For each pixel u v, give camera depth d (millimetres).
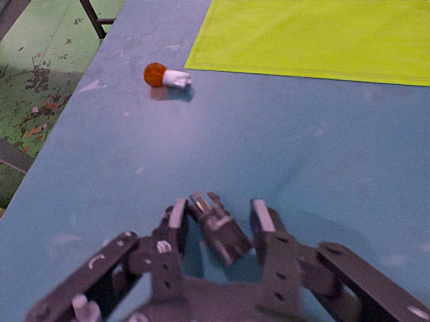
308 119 176
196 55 231
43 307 82
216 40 232
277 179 164
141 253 116
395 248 132
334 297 96
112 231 180
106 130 223
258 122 185
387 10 195
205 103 206
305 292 135
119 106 231
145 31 268
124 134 216
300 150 168
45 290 175
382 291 76
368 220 141
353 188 149
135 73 244
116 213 185
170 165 190
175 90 221
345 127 166
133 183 192
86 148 221
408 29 183
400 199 141
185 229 146
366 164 153
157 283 82
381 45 184
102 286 98
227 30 234
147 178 191
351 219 143
